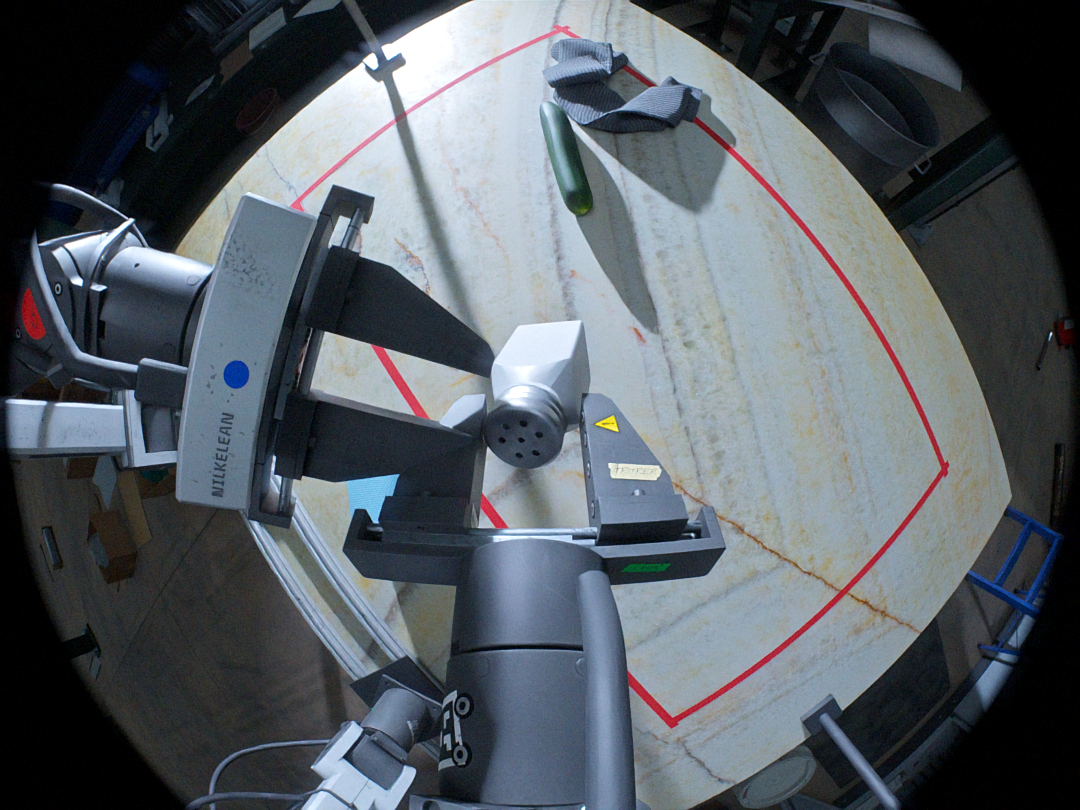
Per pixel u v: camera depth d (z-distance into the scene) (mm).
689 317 419
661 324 422
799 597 389
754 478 404
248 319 85
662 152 430
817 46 746
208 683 1263
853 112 618
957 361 372
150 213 1120
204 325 76
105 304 81
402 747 312
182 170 1105
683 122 429
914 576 366
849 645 374
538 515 426
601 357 427
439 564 138
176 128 952
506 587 112
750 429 407
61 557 1552
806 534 393
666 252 424
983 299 973
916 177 795
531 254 439
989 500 350
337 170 476
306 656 1198
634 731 400
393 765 281
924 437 377
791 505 397
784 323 407
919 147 553
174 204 1246
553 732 77
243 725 1233
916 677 925
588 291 431
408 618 435
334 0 891
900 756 835
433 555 135
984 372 967
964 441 365
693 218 423
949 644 912
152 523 1324
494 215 446
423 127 465
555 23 457
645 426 419
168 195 1132
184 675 1289
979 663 839
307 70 1219
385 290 152
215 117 1061
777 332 408
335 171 476
